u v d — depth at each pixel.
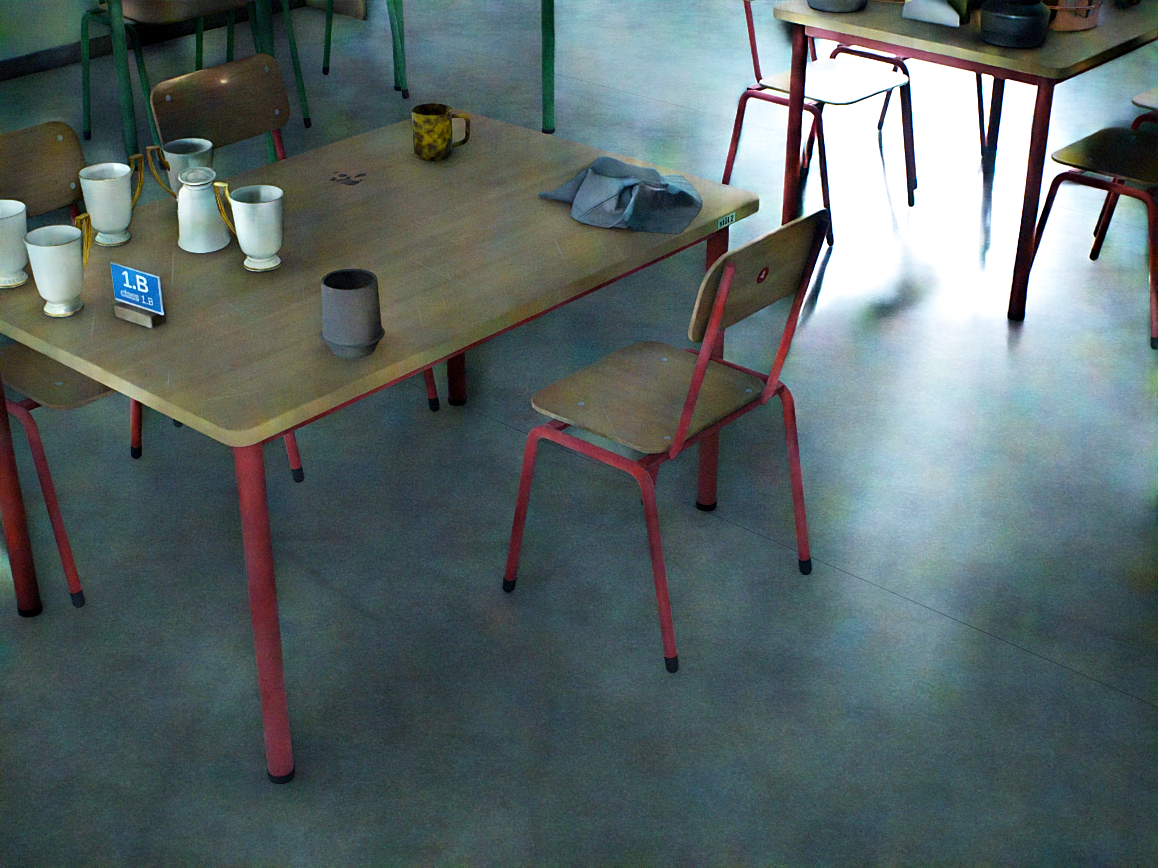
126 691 2.806
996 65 3.869
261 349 2.476
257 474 2.353
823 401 3.741
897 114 5.554
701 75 5.931
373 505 3.340
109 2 4.808
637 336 4.034
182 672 2.853
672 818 2.538
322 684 2.827
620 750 2.679
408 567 3.143
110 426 3.625
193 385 2.372
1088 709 2.773
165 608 3.021
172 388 2.364
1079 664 2.883
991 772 2.633
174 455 3.514
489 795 2.583
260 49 4.420
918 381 3.830
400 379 2.531
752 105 5.629
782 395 2.996
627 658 2.895
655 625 2.982
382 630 2.965
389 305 2.615
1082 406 3.725
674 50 6.210
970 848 2.481
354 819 2.533
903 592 3.076
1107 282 4.335
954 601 3.051
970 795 2.585
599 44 6.276
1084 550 3.203
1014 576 3.124
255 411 2.304
